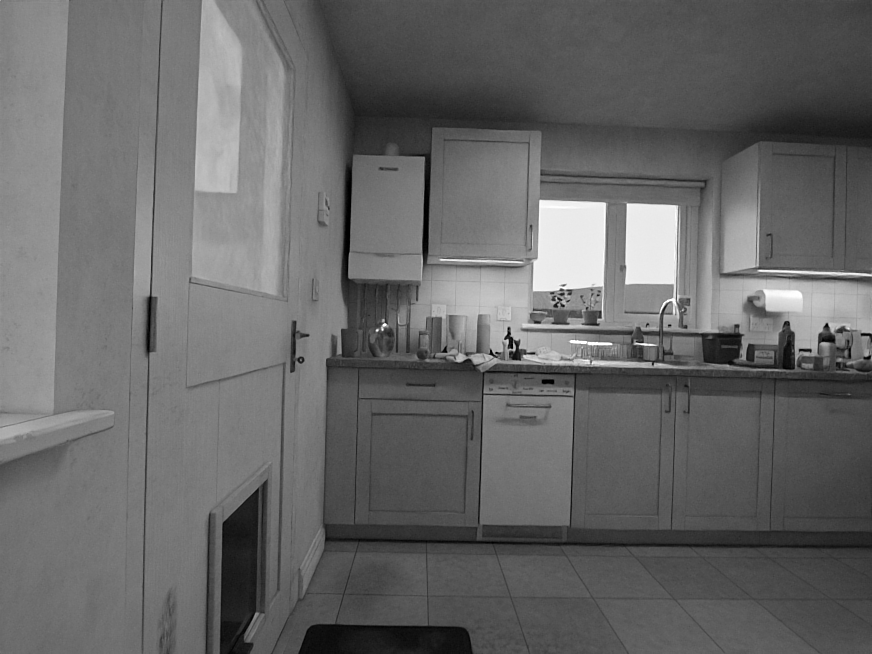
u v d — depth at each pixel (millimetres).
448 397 2114
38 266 523
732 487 2147
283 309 1403
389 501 2115
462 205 2376
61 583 541
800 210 2411
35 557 502
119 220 630
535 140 2376
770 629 1564
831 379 2109
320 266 1897
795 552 2138
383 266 2366
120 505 649
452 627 1537
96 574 601
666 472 2133
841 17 1717
